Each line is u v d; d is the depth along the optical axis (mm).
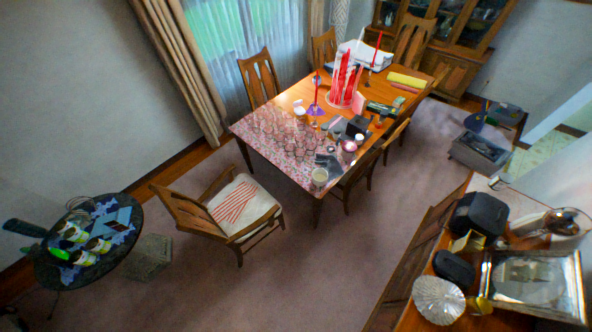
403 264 1632
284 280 1783
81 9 1416
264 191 1759
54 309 1724
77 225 1401
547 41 2267
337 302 1677
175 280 1816
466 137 2286
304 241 1966
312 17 2702
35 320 1684
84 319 1676
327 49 2370
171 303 1717
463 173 2331
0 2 1180
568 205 1240
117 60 1696
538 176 1690
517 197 1349
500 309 1015
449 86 2783
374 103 1882
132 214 1474
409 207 2122
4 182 1570
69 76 1538
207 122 2290
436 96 3149
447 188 2230
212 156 2618
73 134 1730
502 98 2828
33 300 1768
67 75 1528
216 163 2551
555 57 2300
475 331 971
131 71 1804
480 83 2884
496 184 1346
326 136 1743
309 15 2717
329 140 1714
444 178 2303
